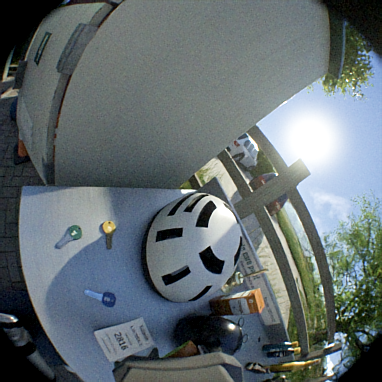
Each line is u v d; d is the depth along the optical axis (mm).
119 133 216
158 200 320
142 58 110
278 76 197
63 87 84
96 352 56
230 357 59
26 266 58
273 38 97
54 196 139
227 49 128
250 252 365
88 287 119
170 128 268
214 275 179
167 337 140
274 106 308
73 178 237
